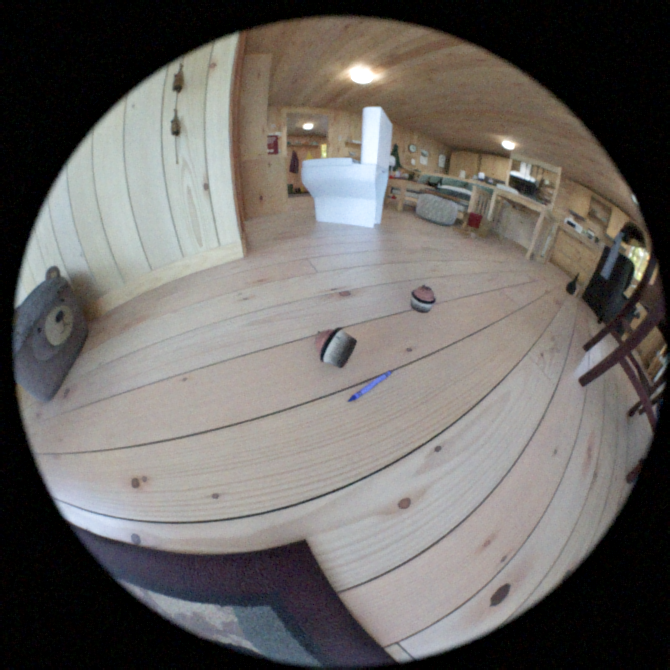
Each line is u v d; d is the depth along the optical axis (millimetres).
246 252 706
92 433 149
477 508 159
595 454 128
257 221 1315
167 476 166
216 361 326
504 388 301
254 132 922
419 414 273
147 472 157
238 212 668
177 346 346
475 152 2775
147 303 477
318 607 71
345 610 68
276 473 205
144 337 359
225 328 392
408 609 64
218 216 539
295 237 888
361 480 206
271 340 372
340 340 298
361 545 143
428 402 288
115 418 196
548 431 218
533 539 84
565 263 1903
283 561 117
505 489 168
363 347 369
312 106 1875
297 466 215
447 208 1498
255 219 1405
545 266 1619
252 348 355
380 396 296
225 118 275
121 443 169
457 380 318
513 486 167
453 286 588
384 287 537
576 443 175
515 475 179
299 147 4130
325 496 190
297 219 1279
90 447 127
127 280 467
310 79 940
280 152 2465
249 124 840
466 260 846
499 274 784
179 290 526
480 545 115
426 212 1634
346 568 120
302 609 67
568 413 233
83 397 189
